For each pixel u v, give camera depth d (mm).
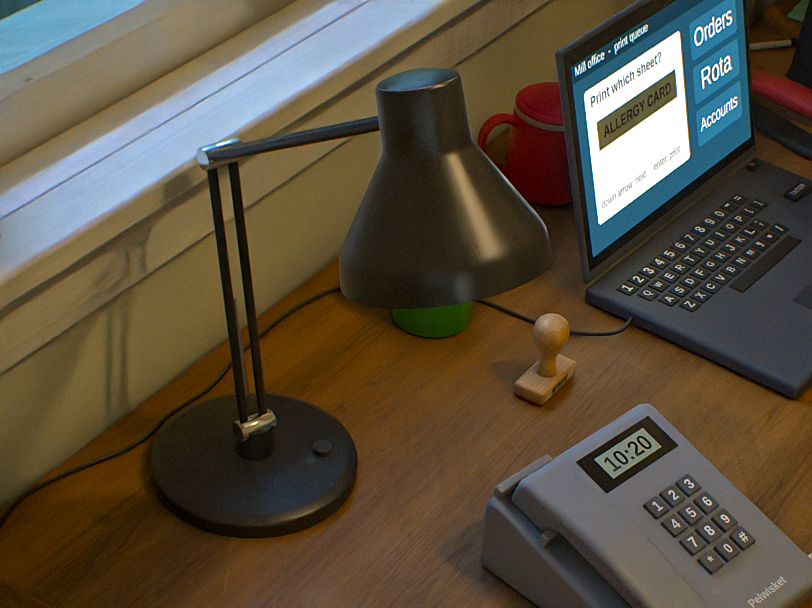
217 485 1386
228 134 1358
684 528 1346
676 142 1713
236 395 1383
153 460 1409
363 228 1057
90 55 1340
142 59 1396
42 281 1225
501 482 1315
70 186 1282
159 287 1452
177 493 1379
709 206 1769
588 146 1590
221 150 1261
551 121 1712
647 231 1705
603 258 1649
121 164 1311
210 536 1368
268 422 1402
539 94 1740
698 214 1756
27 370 1343
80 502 1387
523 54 1875
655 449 1391
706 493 1375
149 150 1330
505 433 1495
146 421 1470
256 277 1580
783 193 1799
